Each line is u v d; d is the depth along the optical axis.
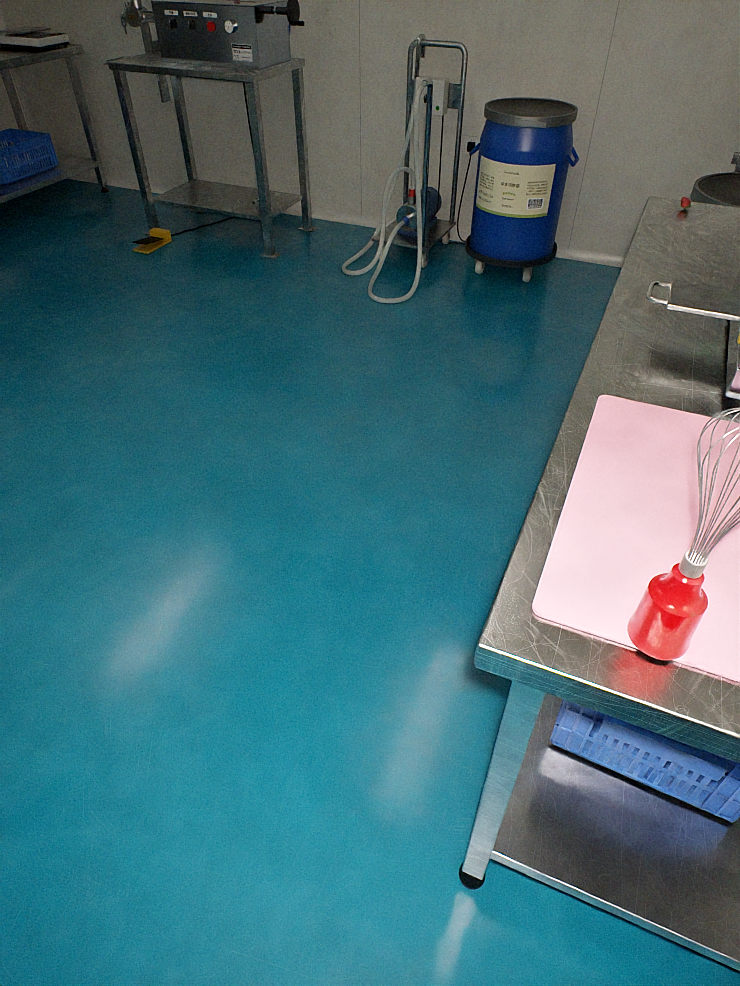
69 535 1.791
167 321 2.735
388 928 1.098
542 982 1.043
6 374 2.417
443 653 1.508
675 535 0.738
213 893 1.137
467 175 3.226
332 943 1.082
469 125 3.082
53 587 1.653
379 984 1.041
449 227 3.253
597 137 2.900
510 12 2.746
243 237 3.448
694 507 0.773
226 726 1.371
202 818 1.231
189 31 2.808
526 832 1.043
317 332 2.665
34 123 4.085
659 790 1.082
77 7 3.505
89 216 3.683
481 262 3.051
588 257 3.224
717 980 1.045
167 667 1.478
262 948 1.077
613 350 1.060
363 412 2.237
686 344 1.075
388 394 2.322
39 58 3.326
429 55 2.968
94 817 1.232
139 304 2.853
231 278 3.059
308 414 2.228
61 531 1.803
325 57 3.154
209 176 3.820
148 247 3.311
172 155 3.833
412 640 1.534
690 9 2.510
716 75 2.601
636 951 1.075
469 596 1.634
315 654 1.505
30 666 1.479
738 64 2.553
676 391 0.969
